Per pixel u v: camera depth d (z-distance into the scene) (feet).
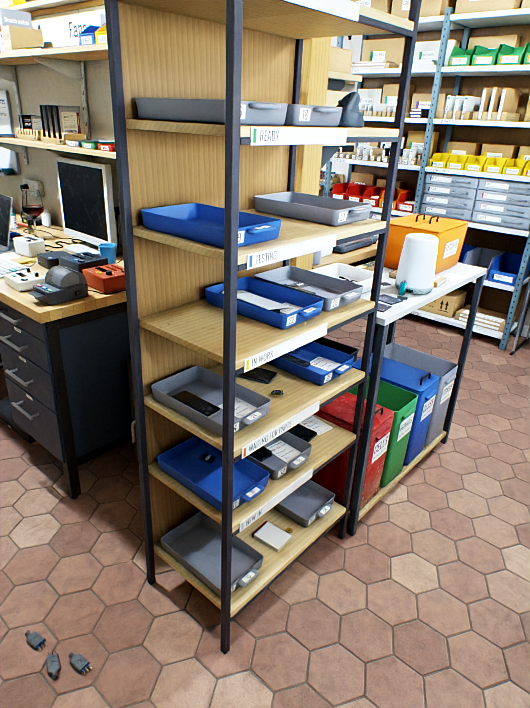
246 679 4.551
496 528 6.371
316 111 3.505
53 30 7.623
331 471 6.229
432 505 6.709
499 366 10.649
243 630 4.981
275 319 4.099
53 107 7.110
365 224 4.357
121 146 3.604
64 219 7.861
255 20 3.758
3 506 6.393
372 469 6.079
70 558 5.695
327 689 4.498
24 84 8.610
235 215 3.089
